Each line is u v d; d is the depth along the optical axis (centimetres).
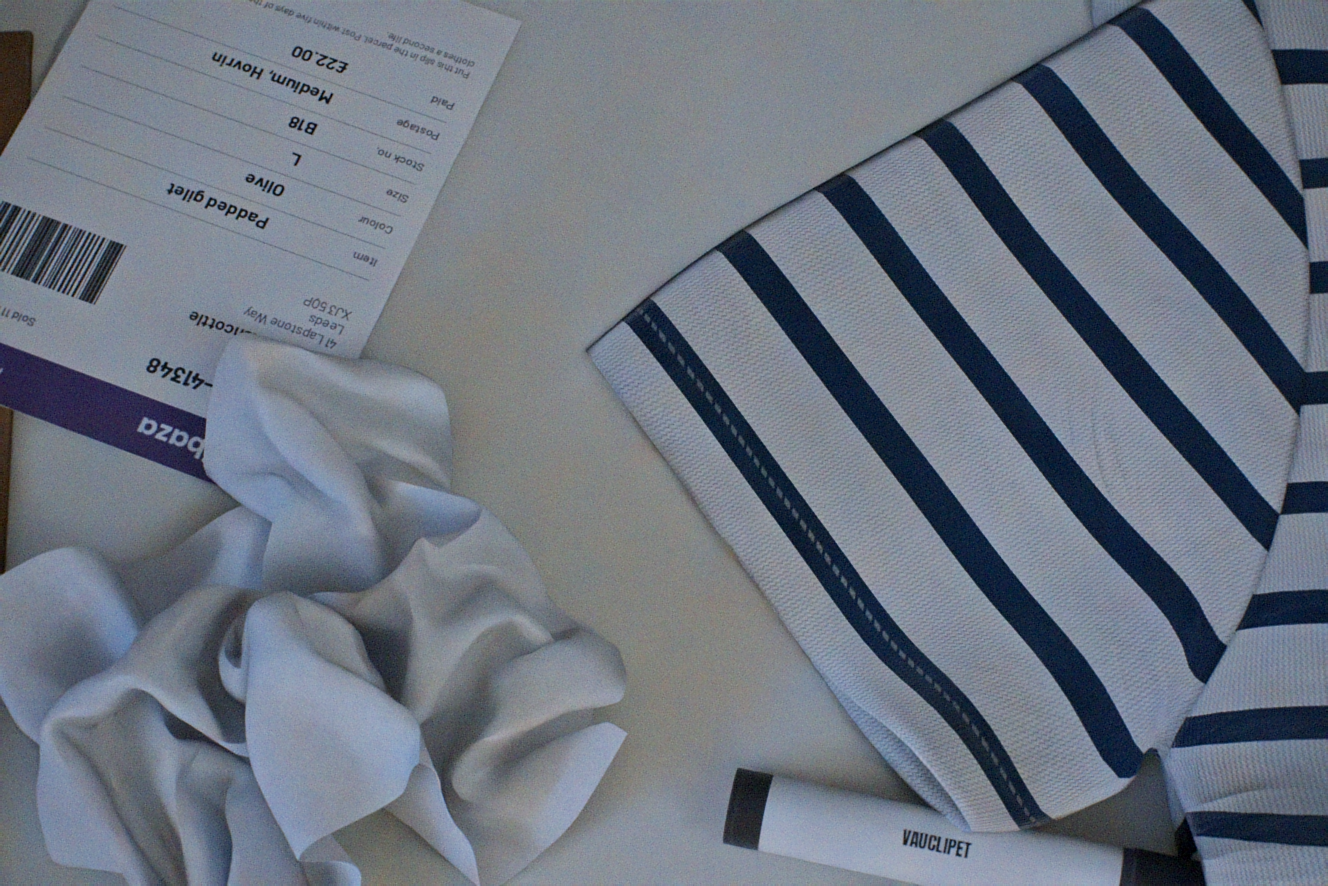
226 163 67.1
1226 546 61.8
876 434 63.8
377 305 65.6
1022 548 62.6
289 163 67.2
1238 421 63.4
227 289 65.6
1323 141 66.8
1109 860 58.1
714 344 64.8
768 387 64.2
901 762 60.1
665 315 65.2
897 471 63.4
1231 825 56.4
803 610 61.8
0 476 63.4
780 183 67.3
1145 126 67.2
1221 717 59.3
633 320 65.2
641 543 63.1
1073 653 61.2
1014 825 58.3
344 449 61.1
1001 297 65.4
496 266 66.2
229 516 62.2
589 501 63.6
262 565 61.9
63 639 60.4
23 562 62.8
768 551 62.4
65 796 56.5
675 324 65.1
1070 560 62.4
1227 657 60.2
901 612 61.8
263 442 61.7
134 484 63.7
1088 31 69.3
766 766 60.8
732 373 64.4
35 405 64.0
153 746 57.5
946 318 65.1
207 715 57.1
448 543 59.3
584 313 65.7
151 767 57.6
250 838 57.2
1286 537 61.8
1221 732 59.0
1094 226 66.1
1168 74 67.9
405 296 65.9
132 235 66.1
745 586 62.7
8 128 67.5
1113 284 65.3
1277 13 68.5
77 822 56.9
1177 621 61.0
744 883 59.7
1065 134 67.3
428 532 61.3
